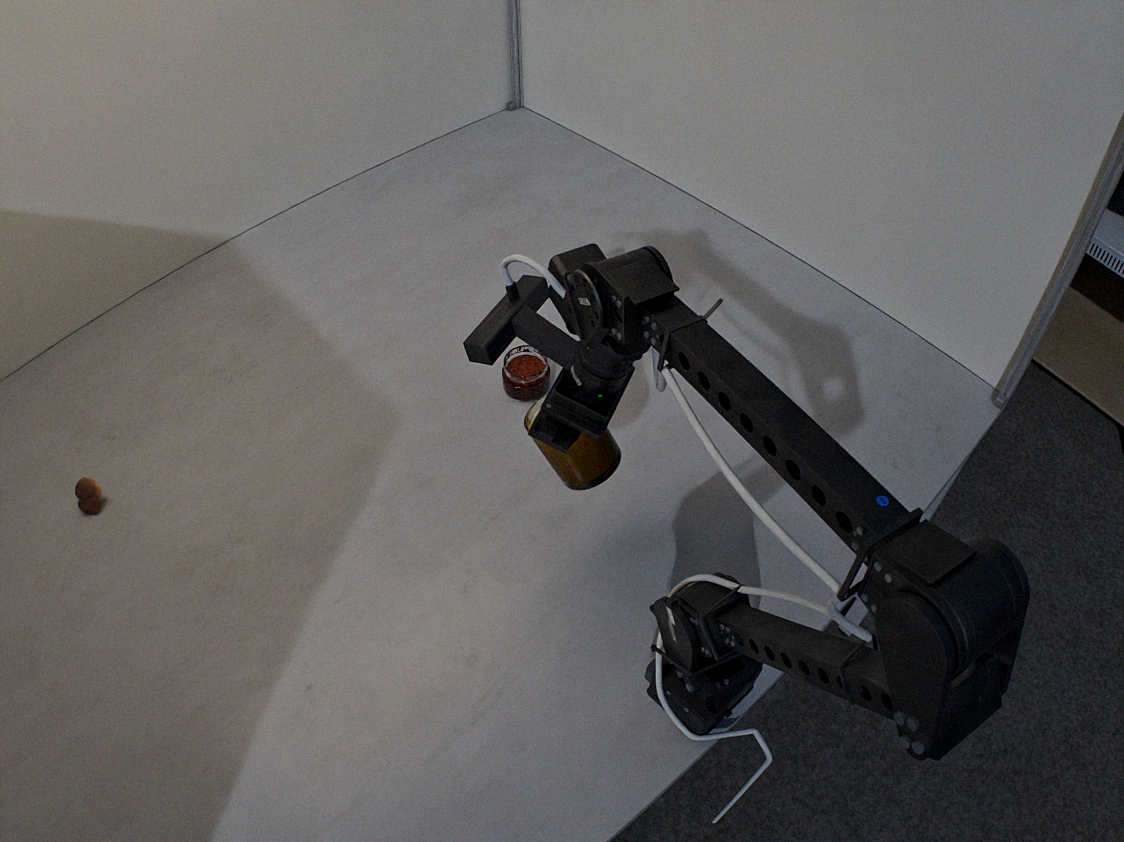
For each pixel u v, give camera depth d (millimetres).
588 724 874
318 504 1074
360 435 1154
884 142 1135
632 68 1470
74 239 1216
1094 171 871
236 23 1200
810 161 1276
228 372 1242
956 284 1173
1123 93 778
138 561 1004
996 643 450
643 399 1198
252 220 1497
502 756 848
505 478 1104
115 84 1102
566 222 1492
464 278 1384
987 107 955
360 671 914
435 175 1609
